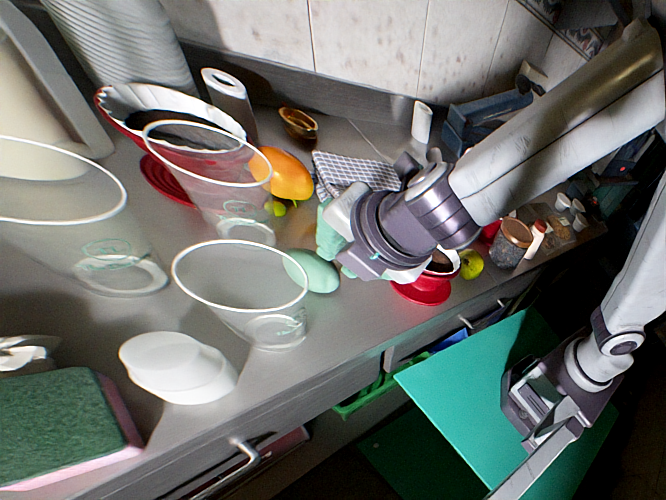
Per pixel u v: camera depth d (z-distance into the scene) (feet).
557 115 0.466
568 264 3.970
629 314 1.107
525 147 0.497
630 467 5.424
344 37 1.675
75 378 0.770
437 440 3.898
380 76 1.965
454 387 1.887
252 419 1.101
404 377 1.714
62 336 0.847
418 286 1.681
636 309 1.075
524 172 0.529
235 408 1.002
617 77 0.432
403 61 1.998
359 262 0.766
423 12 1.863
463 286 1.938
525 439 1.288
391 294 1.576
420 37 1.960
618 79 0.433
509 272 2.322
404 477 3.464
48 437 0.708
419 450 3.702
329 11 1.549
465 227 0.635
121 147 1.134
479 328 4.246
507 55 2.572
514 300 3.479
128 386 0.880
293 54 1.575
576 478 2.173
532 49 2.722
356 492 3.156
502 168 0.521
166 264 1.060
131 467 0.821
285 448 2.361
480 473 1.736
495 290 2.205
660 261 0.855
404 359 1.896
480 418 1.902
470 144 2.551
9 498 0.694
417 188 0.568
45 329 0.834
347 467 3.206
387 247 0.747
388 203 0.682
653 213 0.780
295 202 1.449
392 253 0.760
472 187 0.548
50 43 1.058
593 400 1.672
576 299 7.981
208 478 1.202
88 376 0.785
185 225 1.148
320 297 1.341
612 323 1.167
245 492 2.319
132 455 0.817
